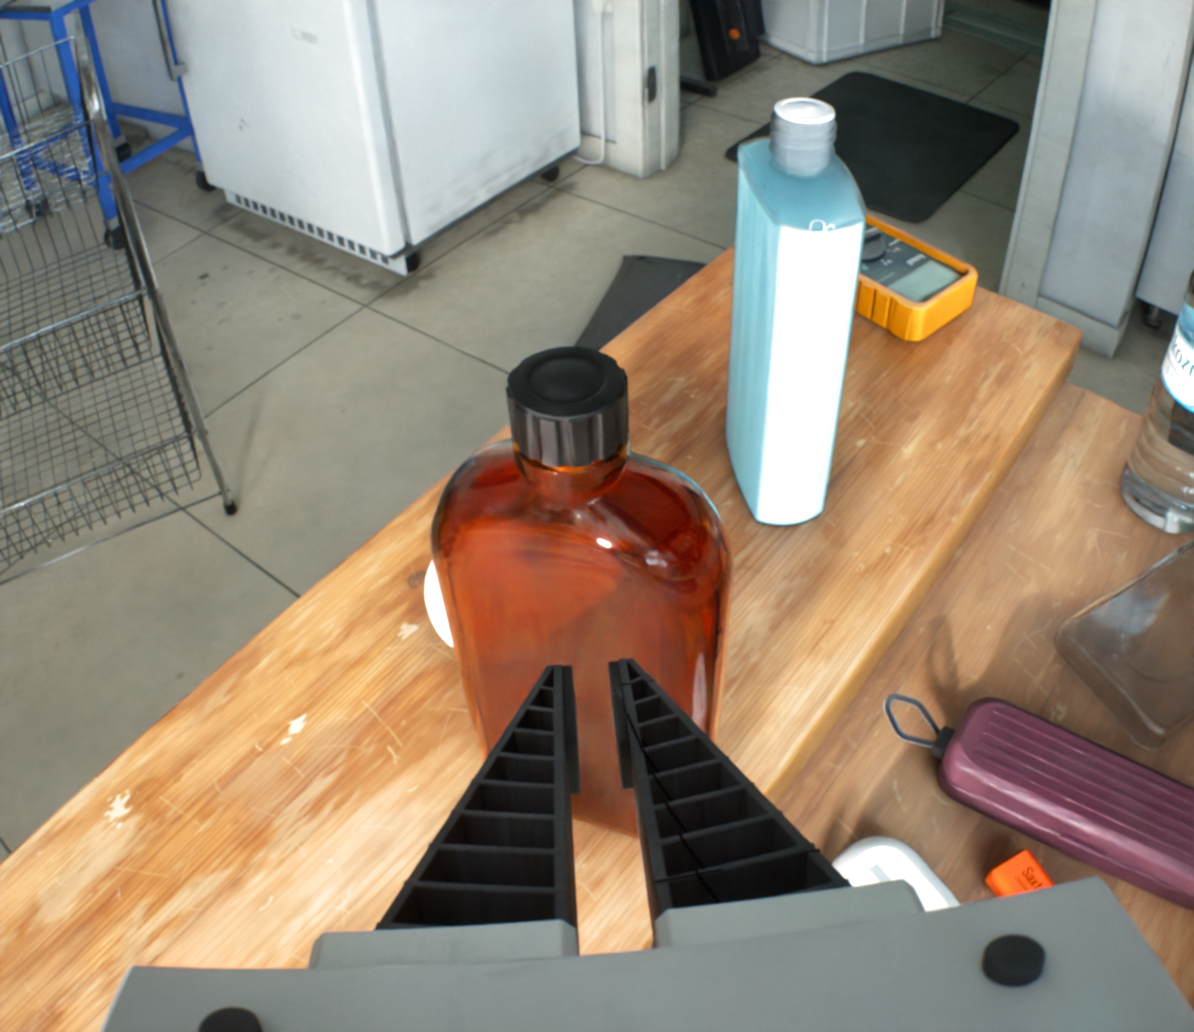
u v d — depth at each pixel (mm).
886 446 564
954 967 88
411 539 529
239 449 1847
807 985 89
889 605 489
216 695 466
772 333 444
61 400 1980
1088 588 534
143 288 1397
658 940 112
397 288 2177
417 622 492
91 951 376
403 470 1790
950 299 625
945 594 537
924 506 533
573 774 180
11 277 2348
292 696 465
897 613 488
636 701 187
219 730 452
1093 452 607
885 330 637
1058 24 1592
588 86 2404
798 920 111
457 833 148
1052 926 91
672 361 620
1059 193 1808
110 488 1792
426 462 1802
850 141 2584
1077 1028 77
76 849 409
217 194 2539
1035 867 414
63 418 1939
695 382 606
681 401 595
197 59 2091
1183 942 391
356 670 474
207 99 2164
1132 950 85
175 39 2097
